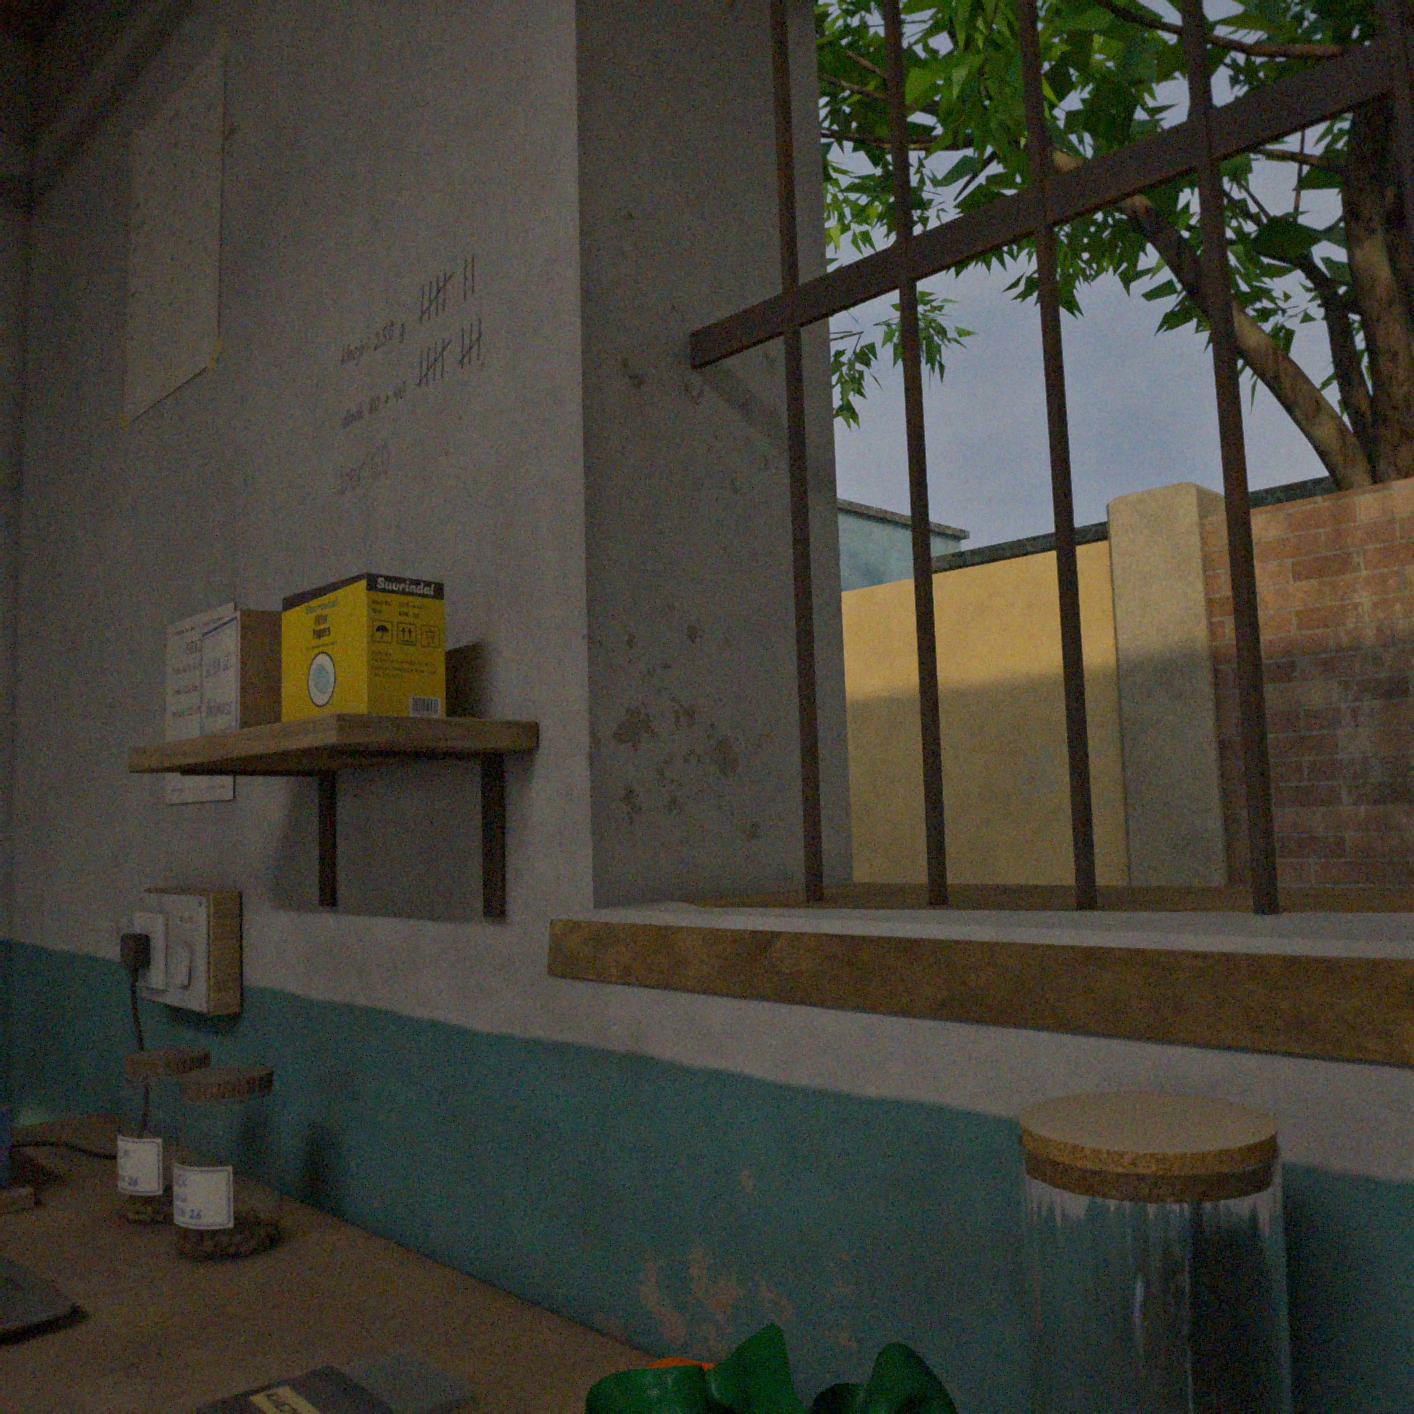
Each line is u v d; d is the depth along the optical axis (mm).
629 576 951
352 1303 928
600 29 981
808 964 745
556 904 929
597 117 970
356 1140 1130
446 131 1095
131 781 1584
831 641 1115
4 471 2013
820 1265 730
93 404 1768
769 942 770
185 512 1491
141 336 1631
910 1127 689
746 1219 775
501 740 927
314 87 1295
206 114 1509
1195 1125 472
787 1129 754
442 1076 1031
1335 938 537
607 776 918
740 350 985
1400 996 509
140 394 1622
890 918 731
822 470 1128
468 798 1019
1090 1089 612
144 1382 793
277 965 1259
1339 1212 524
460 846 1025
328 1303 929
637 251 988
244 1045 1309
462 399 1054
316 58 1296
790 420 933
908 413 854
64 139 1956
